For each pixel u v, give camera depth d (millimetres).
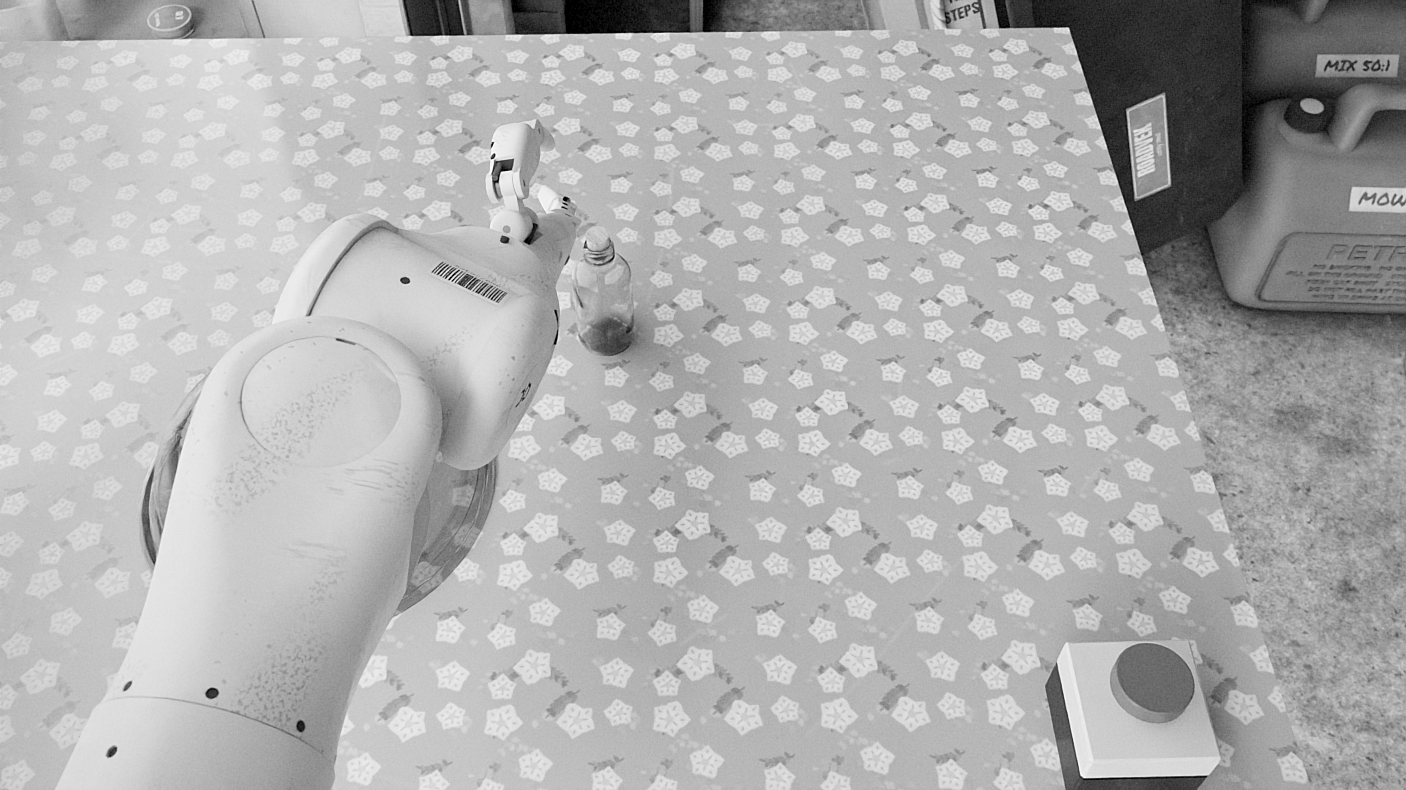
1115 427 856
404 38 1111
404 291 503
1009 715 731
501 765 713
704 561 793
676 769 712
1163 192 1717
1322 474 1722
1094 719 673
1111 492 824
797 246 958
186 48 1102
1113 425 857
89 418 860
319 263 499
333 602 428
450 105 1056
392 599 477
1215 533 805
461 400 495
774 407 866
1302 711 1515
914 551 797
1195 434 852
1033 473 833
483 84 1073
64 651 756
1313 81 1922
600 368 887
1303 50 1912
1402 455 1741
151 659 409
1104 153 1021
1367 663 1553
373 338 472
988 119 1046
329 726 425
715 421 859
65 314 917
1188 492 824
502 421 516
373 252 510
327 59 1093
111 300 925
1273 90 1927
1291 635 1576
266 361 457
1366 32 1911
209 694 400
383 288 502
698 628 765
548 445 847
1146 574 787
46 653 755
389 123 1043
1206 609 773
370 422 453
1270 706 735
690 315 916
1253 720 730
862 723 728
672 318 915
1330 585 1619
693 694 739
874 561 793
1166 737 667
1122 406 867
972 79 1077
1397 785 1461
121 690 407
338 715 432
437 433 465
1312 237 1768
